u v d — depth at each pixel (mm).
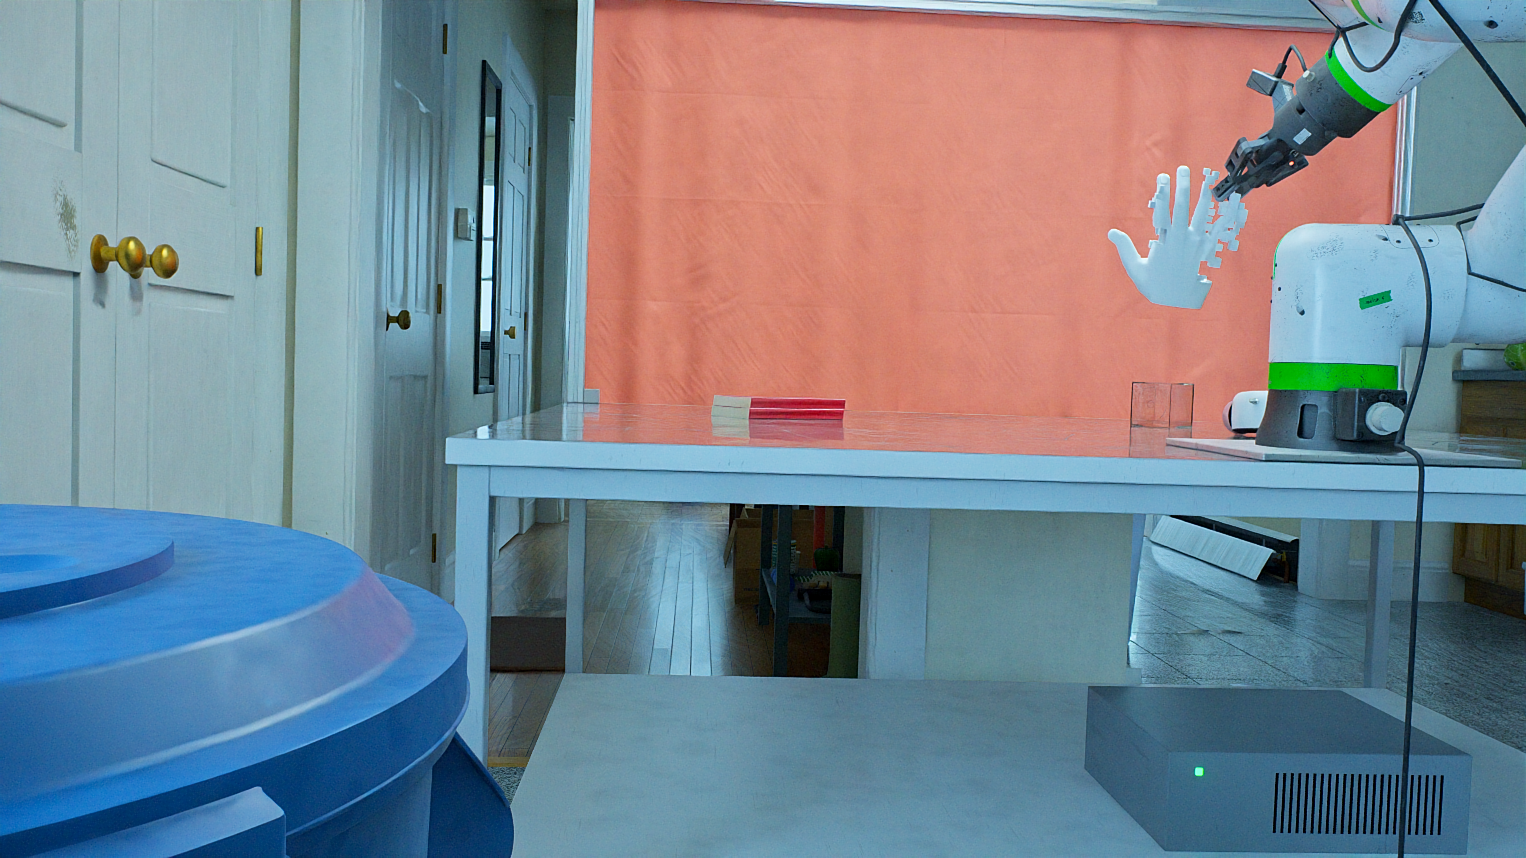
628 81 2526
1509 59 5044
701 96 2533
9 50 1554
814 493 1298
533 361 6563
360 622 500
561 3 6461
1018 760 2039
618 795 1811
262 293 2434
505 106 5264
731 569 5338
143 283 1939
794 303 2573
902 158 2569
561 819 1708
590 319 2541
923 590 2664
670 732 2130
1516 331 1398
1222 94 2588
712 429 1605
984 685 2526
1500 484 1328
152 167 1984
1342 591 5086
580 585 2509
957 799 1842
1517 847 1722
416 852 515
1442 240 1395
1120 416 2614
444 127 4112
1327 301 1405
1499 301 1376
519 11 5706
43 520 602
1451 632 4469
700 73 2531
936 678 2694
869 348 2572
